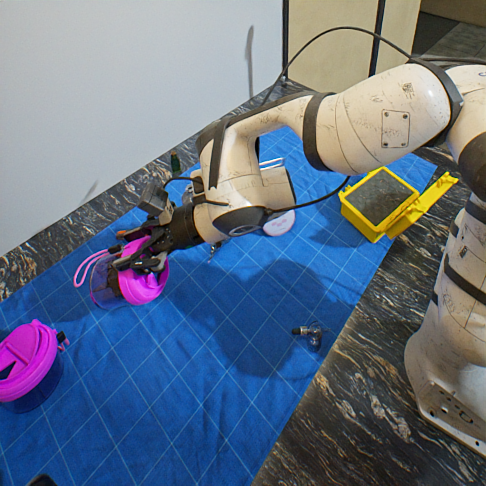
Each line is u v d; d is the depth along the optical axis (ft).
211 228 2.021
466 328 1.625
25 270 2.998
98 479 1.983
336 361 2.468
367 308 2.765
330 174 3.958
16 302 2.776
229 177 1.808
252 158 1.933
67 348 2.516
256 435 2.142
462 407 2.111
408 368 2.406
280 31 5.324
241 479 1.988
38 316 2.692
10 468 2.016
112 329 2.622
